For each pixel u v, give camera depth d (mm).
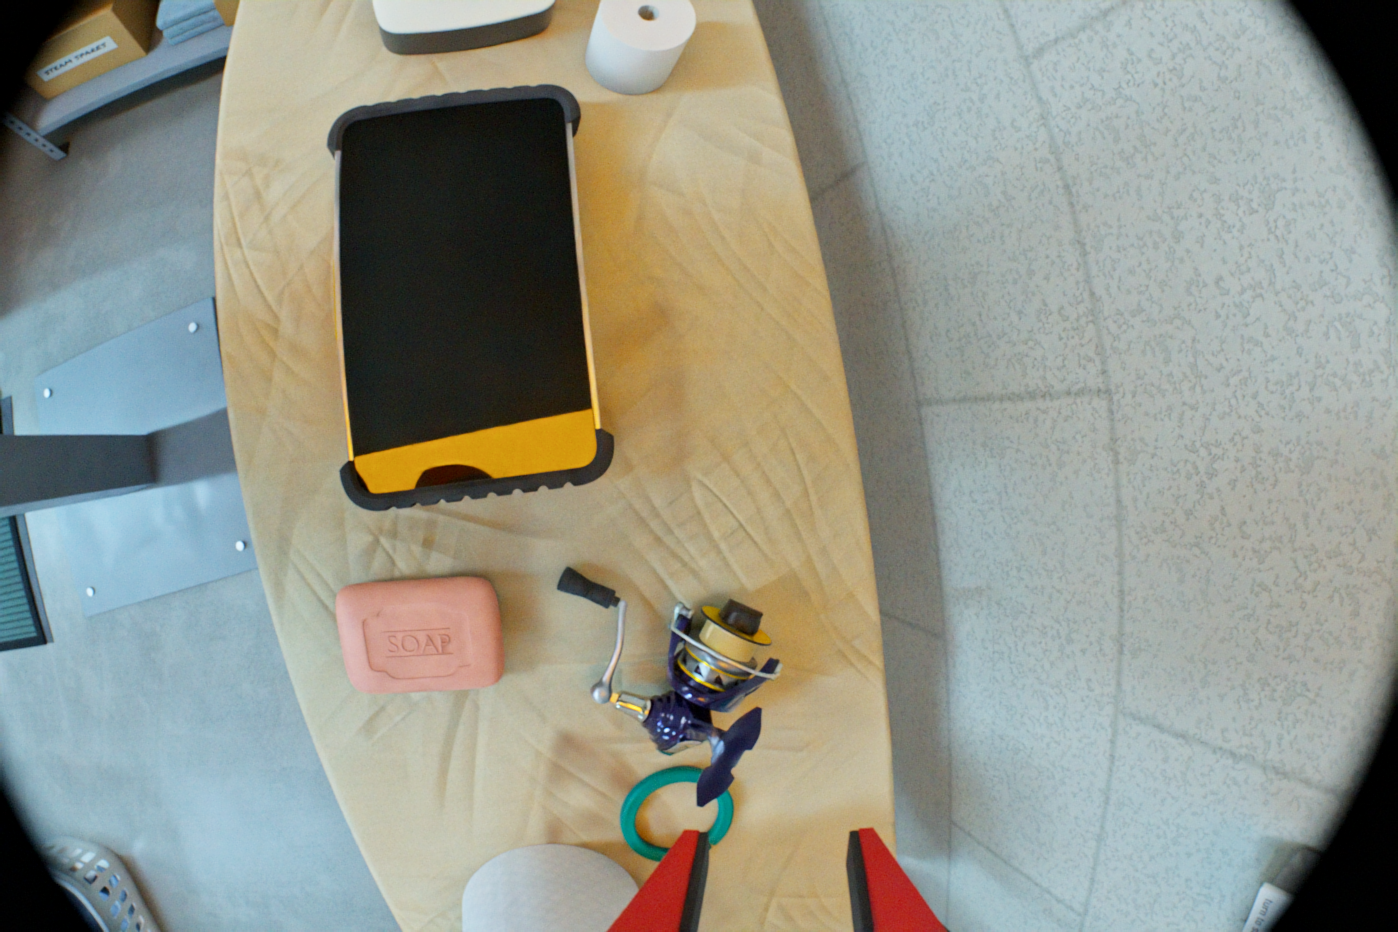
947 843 563
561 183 340
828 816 432
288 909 1098
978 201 401
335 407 345
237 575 1094
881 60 450
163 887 1001
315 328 340
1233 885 227
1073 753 387
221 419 1071
